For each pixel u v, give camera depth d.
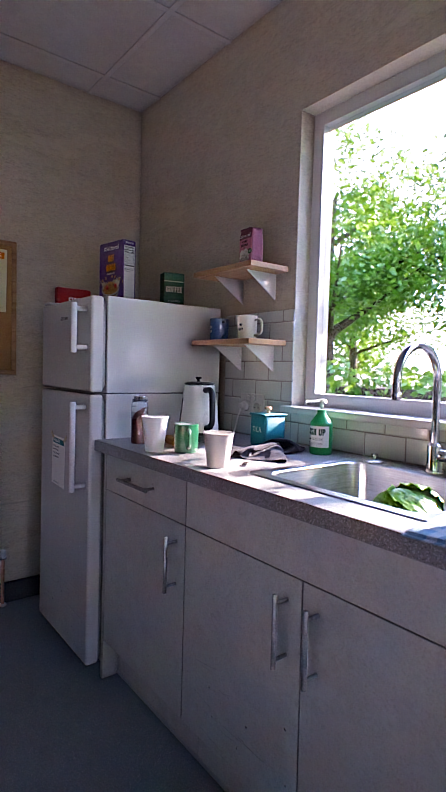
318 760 1.100
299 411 1.889
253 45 2.133
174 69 2.467
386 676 0.964
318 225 1.950
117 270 2.280
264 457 1.584
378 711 0.979
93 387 1.925
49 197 2.602
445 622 0.871
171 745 1.630
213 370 2.260
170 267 2.658
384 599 0.966
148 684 1.679
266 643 1.226
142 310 2.032
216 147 2.338
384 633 0.966
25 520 2.613
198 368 2.211
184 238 2.552
